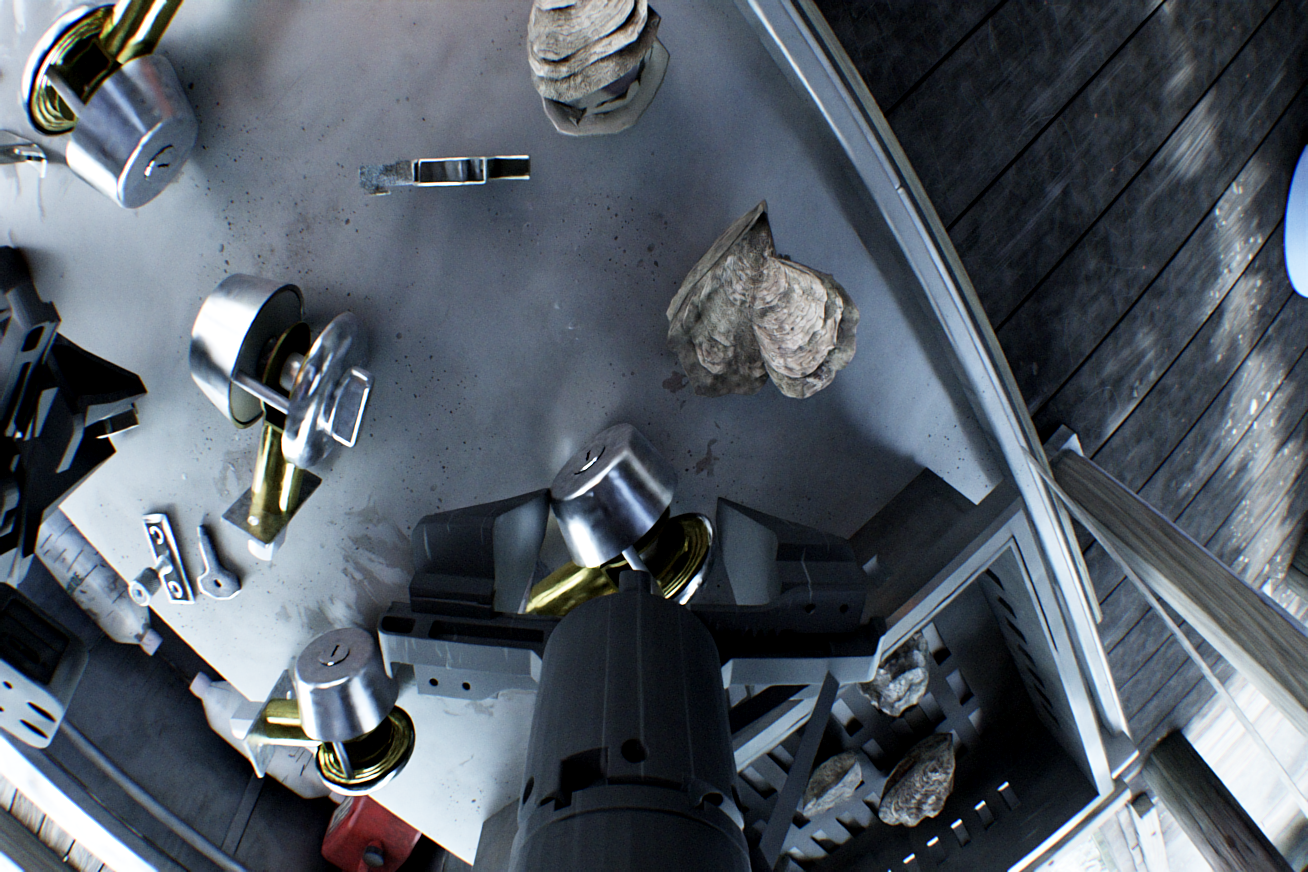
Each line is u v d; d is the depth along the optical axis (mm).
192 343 200
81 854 1530
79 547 1034
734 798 130
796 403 294
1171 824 2221
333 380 218
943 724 386
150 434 261
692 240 263
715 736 136
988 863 364
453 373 271
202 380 206
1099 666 372
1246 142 1068
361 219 243
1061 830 343
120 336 242
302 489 265
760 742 262
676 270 266
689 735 129
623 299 268
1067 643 270
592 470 248
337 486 284
